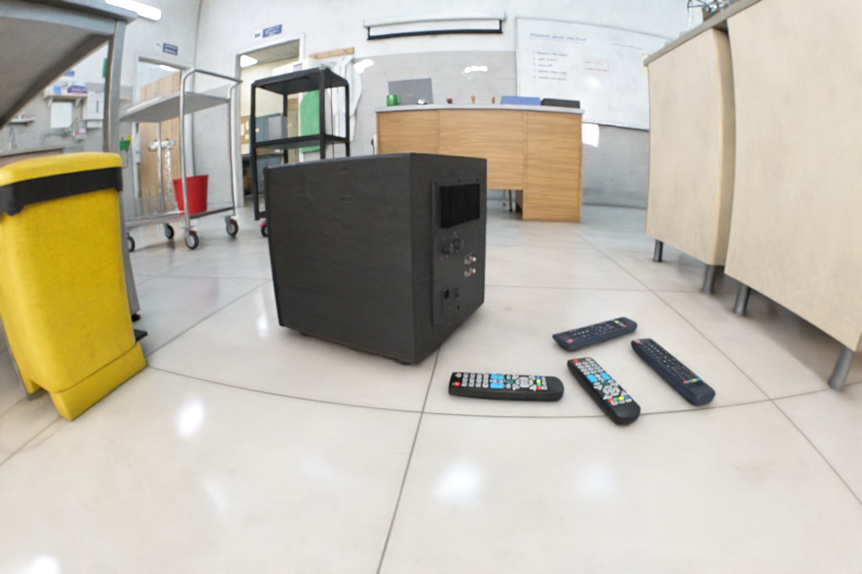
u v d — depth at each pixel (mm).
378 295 593
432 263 606
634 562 244
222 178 4297
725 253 884
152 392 497
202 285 1091
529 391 514
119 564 198
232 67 3817
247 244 1767
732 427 394
